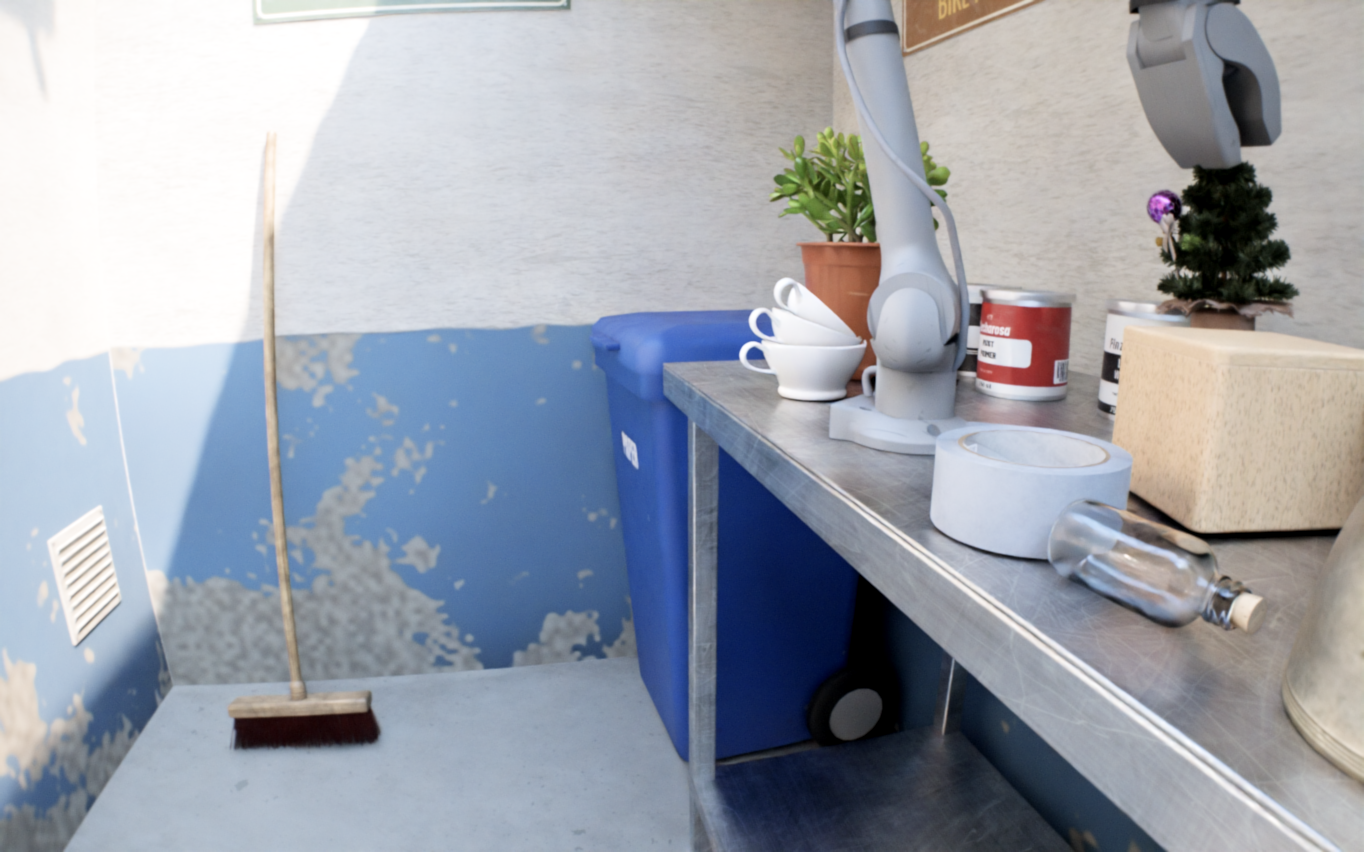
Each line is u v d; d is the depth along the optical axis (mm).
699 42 1636
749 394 809
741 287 1785
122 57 1332
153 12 1329
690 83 1653
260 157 1462
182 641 1628
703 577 1072
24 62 1066
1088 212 963
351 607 1718
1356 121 570
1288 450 369
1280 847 174
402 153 1537
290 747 1467
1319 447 367
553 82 1582
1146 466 440
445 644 1795
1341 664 194
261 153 1461
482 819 1305
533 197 1627
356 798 1332
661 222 1707
